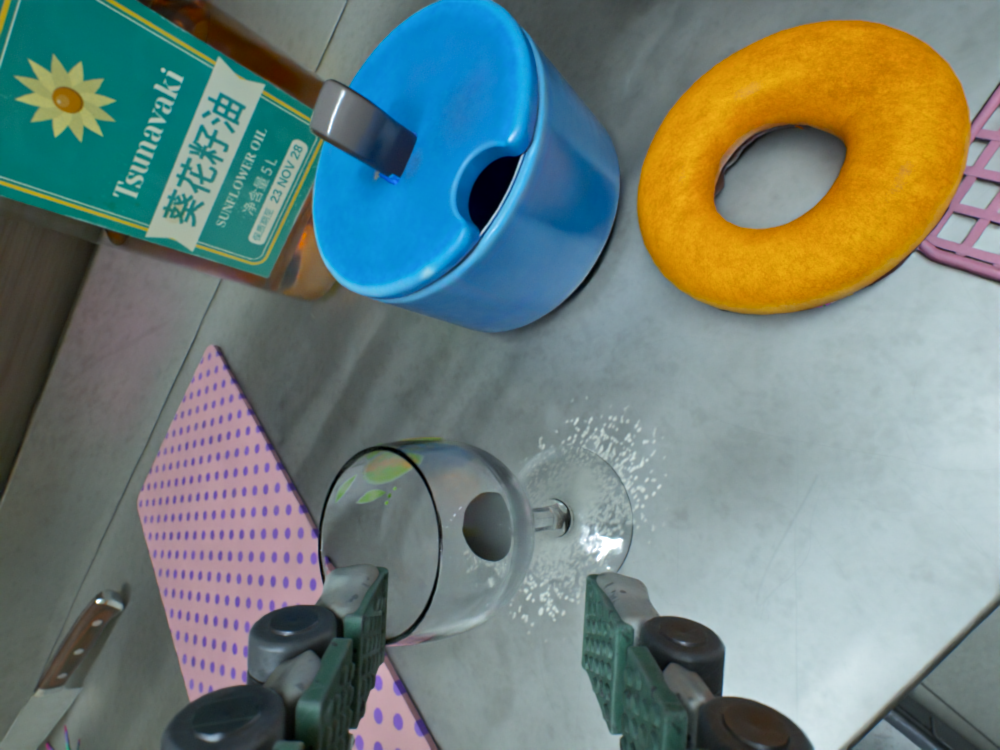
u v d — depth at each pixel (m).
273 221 0.317
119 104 0.243
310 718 0.074
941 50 0.179
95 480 0.541
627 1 0.264
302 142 0.302
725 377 0.205
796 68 0.176
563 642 0.228
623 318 0.236
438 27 0.212
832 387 0.182
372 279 0.212
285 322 0.420
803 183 0.199
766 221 0.205
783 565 0.183
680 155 0.197
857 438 0.176
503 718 0.240
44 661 0.629
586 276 0.252
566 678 0.225
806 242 0.165
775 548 0.185
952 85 0.151
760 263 0.173
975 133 0.167
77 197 0.253
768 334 0.198
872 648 0.164
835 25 0.171
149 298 0.476
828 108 0.174
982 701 0.732
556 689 0.226
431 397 0.303
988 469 0.155
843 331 0.183
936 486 0.161
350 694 0.088
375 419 0.331
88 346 0.467
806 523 0.180
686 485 0.207
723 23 0.230
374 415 0.332
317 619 0.094
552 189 0.196
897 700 0.159
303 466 0.371
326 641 0.090
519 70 0.180
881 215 0.153
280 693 0.076
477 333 0.289
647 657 0.090
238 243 0.312
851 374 0.180
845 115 0.169
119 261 0.445
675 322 0.221
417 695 0.273
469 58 0.197
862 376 0.178
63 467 0.513
